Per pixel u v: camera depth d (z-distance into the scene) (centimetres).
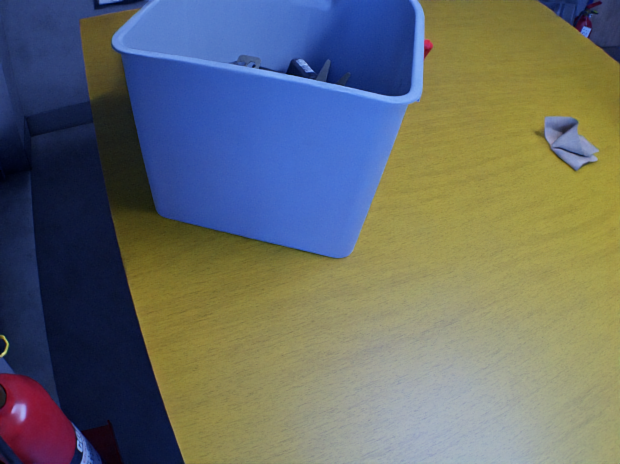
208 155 54.7
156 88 48.5
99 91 82.9
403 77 54.5
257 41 75.5
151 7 51.5
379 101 43.5
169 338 54.6
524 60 109.8
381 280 63.4
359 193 54.6
